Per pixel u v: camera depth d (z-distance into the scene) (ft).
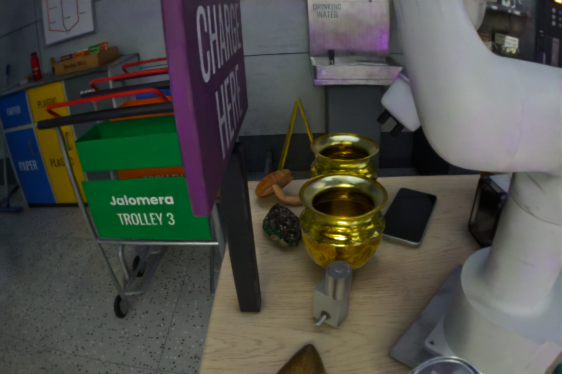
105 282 5.817
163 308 5.310
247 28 7.463
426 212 1.760
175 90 0.585
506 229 0.825
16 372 3.800
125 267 5.731
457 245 1.553
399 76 1.592
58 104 2.954
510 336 0.784
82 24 7.246
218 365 1.102
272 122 8.563
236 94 1.062
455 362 0.658
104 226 4.255
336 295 1.141
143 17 7.303
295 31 7.469
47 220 7.682
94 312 5.160
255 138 8.779
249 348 1.166
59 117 3.065
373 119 7.604
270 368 1.087
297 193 2.068
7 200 8.028
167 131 4.244
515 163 0.621
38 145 7.258
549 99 0.546
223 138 0.859
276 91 8.183
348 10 7.015
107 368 4.201
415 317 1.220
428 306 1.217
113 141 3.645
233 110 0.999
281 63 7.850
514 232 0.788
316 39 7.384
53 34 7.316
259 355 1.138
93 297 5.468
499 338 0.816
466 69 0.574
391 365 1.050
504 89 0.558
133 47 7.666
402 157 8.876
